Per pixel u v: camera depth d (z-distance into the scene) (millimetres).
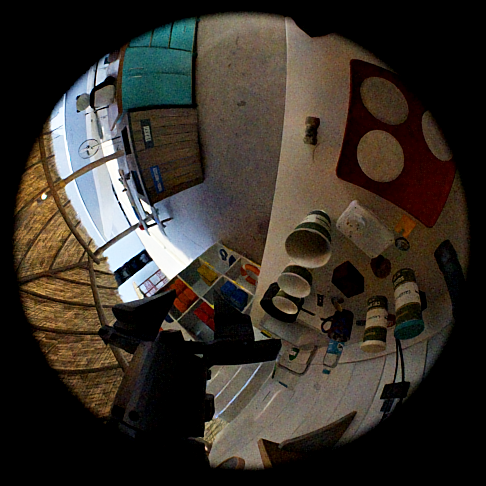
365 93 69
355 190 190
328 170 203
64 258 1492
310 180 236
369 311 241
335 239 269
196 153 1398
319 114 150
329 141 171
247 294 1620
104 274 2678
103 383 523
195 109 1049
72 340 632
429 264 114
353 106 103
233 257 2093
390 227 170
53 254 1135
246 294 1615
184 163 1342
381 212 173
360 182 172
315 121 150
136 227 3351
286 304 393
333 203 232
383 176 132
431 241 101
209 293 1660
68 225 1563
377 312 214
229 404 894
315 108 147
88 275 2095
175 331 81
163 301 129
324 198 239
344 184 198
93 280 1863
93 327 1212
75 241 1983
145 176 1050
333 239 272
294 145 213
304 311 499
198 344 77
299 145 208
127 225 14492
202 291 2109
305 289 294
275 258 431
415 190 101
